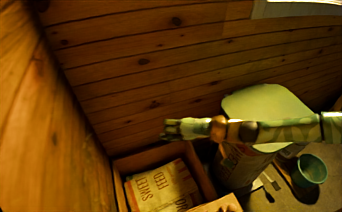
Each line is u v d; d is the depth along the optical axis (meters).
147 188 1.115
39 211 0.276
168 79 0.853
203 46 0.794
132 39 0.656
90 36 0.593
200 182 1.132
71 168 0.493
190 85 0.937
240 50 0.891
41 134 0.373
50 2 0.477
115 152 1.111
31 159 0.307
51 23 0.517
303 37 0.998
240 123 0.397
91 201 0.565
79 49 0.609
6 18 0.303
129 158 1.114
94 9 0.540
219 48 0.834
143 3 0.583
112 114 0.880
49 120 0.442
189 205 1.051
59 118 0.501
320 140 0.284
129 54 0.694
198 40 0.762
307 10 0.833
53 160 0.396
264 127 0.352
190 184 1.122
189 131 0.392
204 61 0.856
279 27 0.874
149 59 0.741
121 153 1.144
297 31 0.943
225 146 1.092
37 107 0.385
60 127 0.492
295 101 0.954
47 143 0.394
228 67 0.947
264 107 0.924
